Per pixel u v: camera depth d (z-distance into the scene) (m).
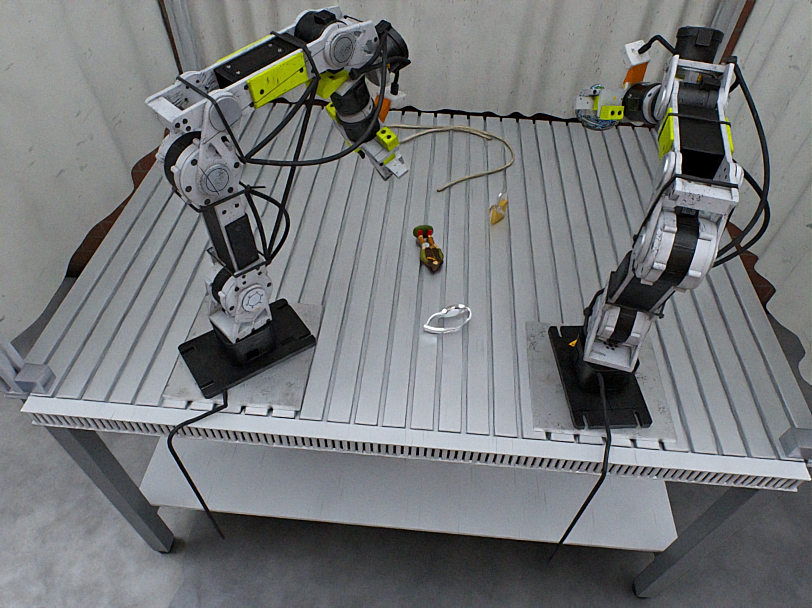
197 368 0.960
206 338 1.003
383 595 1.497
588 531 1.389
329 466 1.486
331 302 1.097
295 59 0.700
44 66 1.006
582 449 0.903
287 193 0.802
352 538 1.594
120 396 0.943
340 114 0.859
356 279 1.141
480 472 1.486
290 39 0.720
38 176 1.044
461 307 1.053
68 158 1.113
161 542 1.486
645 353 1.018
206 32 1.491
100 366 0.983
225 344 0.919
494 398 0.960
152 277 1.130
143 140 1.389
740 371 1.011
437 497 1.438
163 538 1.495
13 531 1.581
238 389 0.945
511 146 1.471
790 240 1.096
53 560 1.532
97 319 1.060
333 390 0.962
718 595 1.516
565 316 1.088
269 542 1.581
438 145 1.476
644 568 1.559
